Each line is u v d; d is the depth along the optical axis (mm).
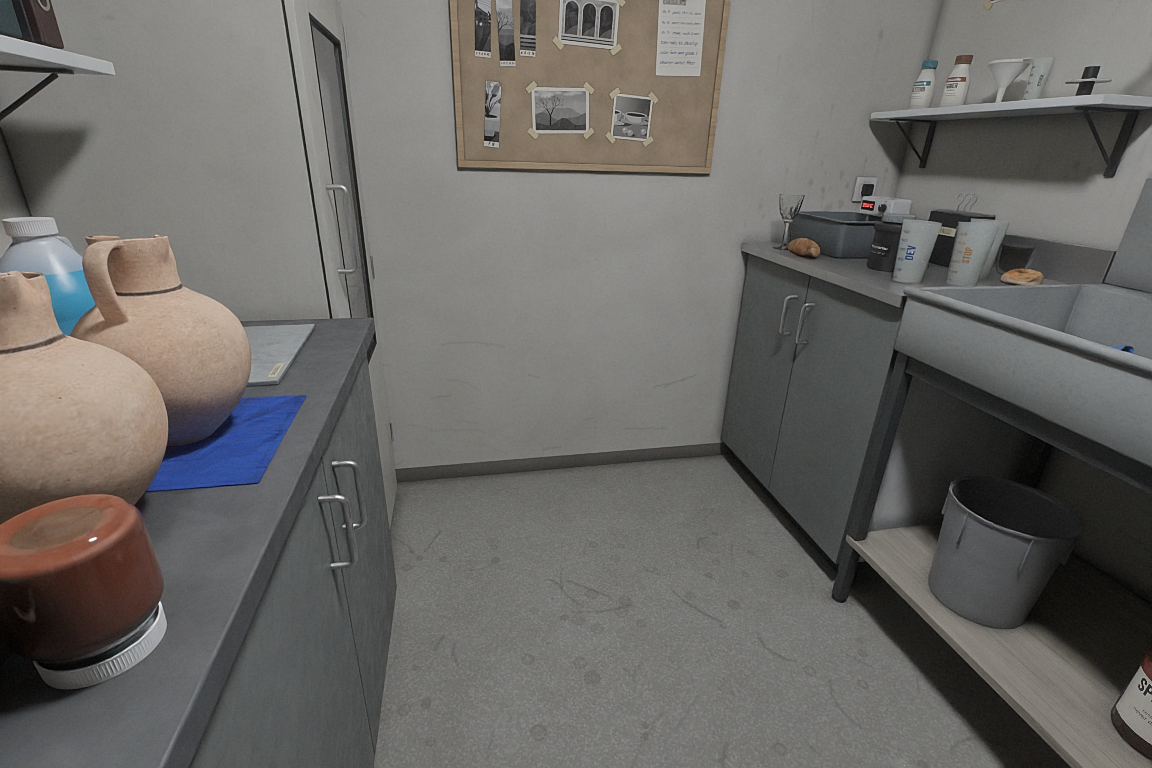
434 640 1425
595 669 1360
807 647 1441
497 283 1869
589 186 1806
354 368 953
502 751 1168
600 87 1688
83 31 942
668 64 1701
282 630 600
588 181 1799
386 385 1929
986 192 1693
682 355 2127
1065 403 942
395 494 1950
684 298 2034
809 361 1672
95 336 567
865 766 1163
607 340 2037
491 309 1900
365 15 1505
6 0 705
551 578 1644
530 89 1648
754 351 1987
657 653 1410
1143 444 836
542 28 1595
